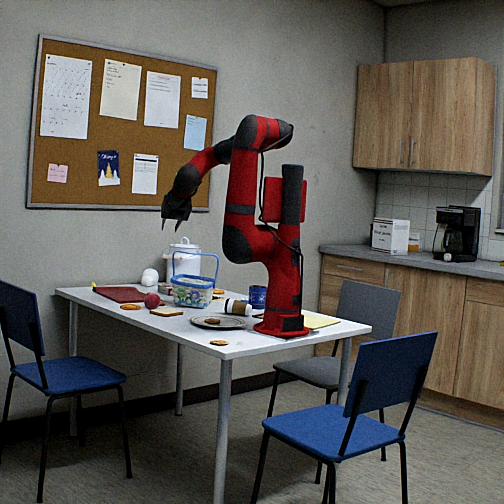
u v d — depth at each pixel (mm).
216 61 3448
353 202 4423
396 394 1977
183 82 3298
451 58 4086
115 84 3018
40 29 2718
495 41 3824
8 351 2502
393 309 2871
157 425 3234
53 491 2383
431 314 3618
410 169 4055
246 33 3573
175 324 2351
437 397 3652
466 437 3239
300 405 3703
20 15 2638
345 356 2530
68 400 3044
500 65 3811
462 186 4065
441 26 4128
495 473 2756
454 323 3502
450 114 3770
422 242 4225
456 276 3492
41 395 2936
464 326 3452
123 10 3004
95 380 2484
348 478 2722
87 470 2618
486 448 3076
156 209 3272
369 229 4590
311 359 3045
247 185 2134
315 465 2854
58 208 2904
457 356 3487
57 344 2974
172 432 3155
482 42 3898
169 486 2548
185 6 3257
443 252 3765
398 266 3791
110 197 3080
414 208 4355
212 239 3576
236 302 2587
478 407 3441
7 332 2473
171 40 3225
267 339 2212
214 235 3583
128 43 3051
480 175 3962
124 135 3092
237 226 2148
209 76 3412
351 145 4341
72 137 2895
